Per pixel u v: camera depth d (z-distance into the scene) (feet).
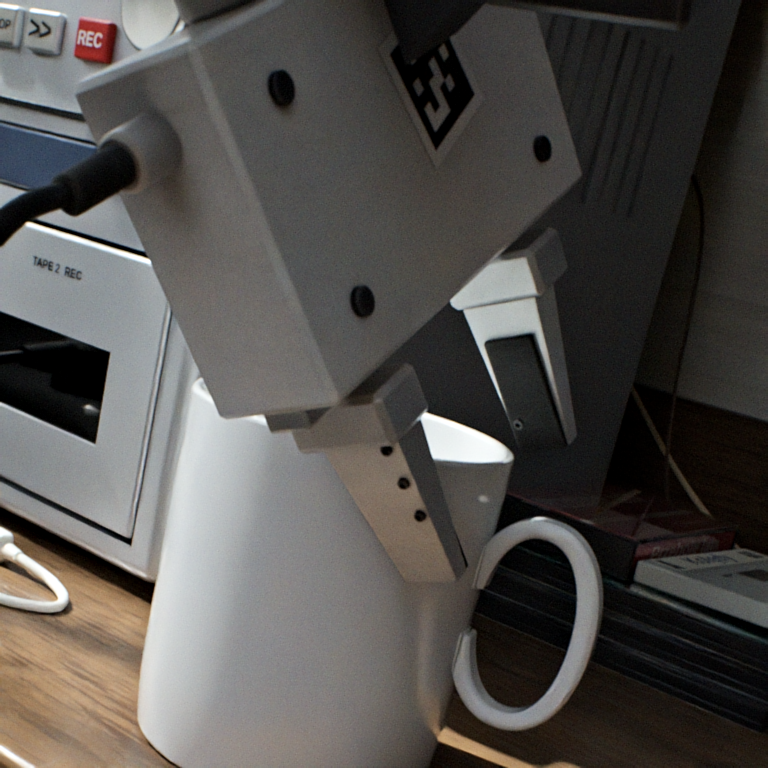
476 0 0.772
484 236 0.968
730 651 1.571
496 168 0.980
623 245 2.008
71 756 1.083
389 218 0.878
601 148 1.868
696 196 2.385
